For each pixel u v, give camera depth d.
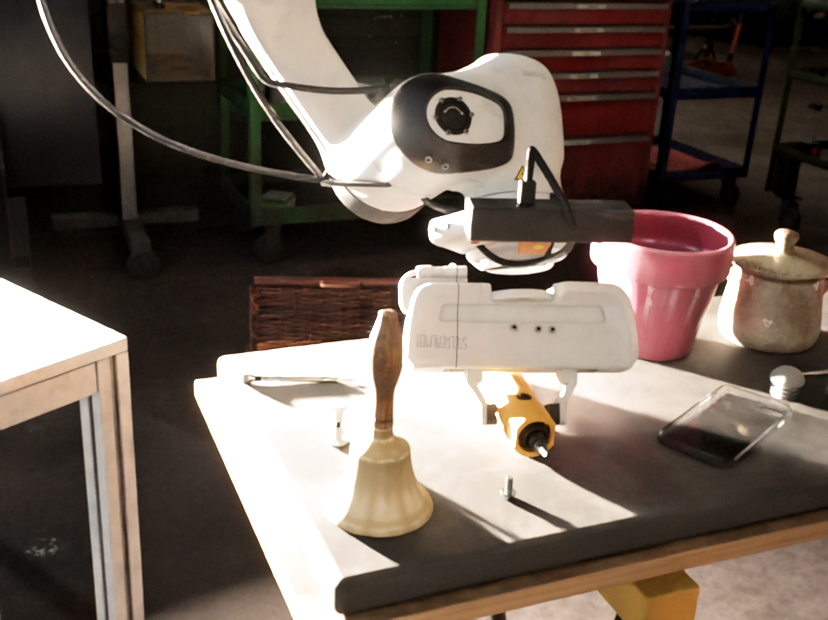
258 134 3.181
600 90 3.550
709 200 4.400
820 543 2.062
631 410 0.938
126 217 3.393
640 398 0.961
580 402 0.948
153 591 1.821
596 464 0.845
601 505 0.789
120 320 2.914
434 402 0.933
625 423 0.914
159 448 2.274
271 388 0.943
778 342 1.062
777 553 2.022
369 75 3.716
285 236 3.677
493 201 0.766
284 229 3.751
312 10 0.907
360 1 3.151
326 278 1.944
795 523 0.834
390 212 0.928
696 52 8.712
